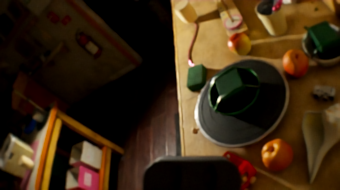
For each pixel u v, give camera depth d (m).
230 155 0.537
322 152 0.445
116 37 2.654
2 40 2.373
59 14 2.296
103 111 2.880
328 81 0.566
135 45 3.345
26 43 2.533
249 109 0.616
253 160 0.589
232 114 0.610
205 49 0.953
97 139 2.002
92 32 2.533
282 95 0.596
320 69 0.602
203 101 0.752
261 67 0.689
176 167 0.106
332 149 0.468
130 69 2.993
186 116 0.816
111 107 2.820
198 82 0.826
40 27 2.332
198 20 1.102
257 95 0.595
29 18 2.267
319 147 0.479
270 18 0.701
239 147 0.599
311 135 0.501
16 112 2.636
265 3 0.754
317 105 0.555
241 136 0.606
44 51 2.668
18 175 1.355
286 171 0.516
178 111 2.144
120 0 4.019
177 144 1.936
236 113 0.603
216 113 0.696
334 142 0.432
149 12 2.238
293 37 0.723
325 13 0.684
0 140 2.704
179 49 1.056
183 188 0.103
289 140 0.557
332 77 0.563
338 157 0.447
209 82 0.782
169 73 2.524
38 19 2.288
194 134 0.753
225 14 0.957
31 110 2.802
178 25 1.180
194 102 0.830
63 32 2.488
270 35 0.790
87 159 1.848
